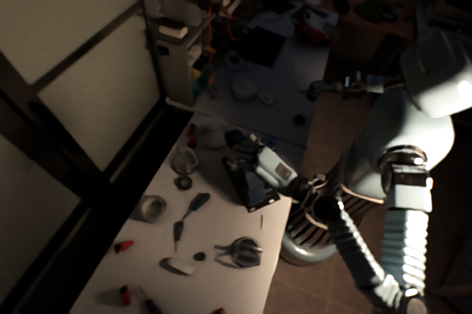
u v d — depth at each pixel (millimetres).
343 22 2612
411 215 588
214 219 1022
